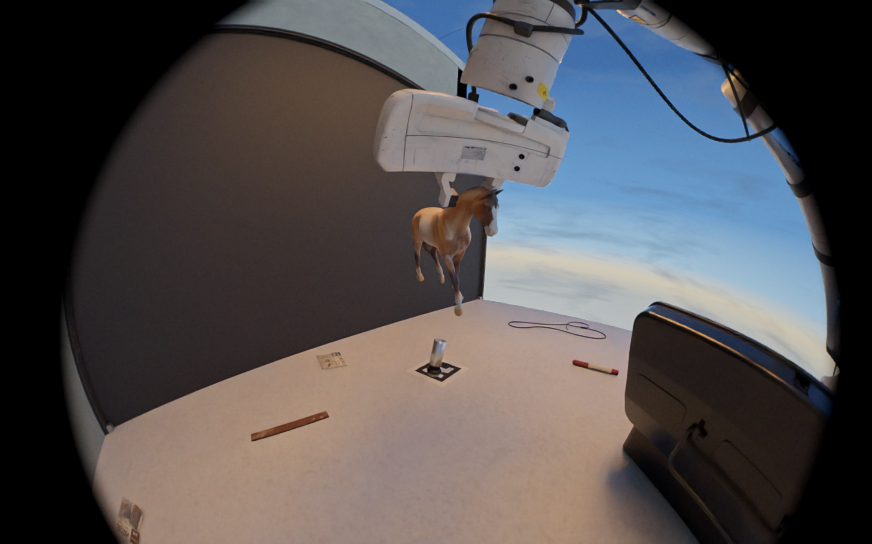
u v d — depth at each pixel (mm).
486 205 194
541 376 457
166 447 119
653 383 151
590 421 310
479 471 234
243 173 251
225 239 277
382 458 244
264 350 416
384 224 630
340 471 214
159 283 163
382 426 300
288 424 264
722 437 67
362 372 442
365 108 406
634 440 217
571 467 228
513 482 217
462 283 1094
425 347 584
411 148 137
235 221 283
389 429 296
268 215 344
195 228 207
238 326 351
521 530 158
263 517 125
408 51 466
